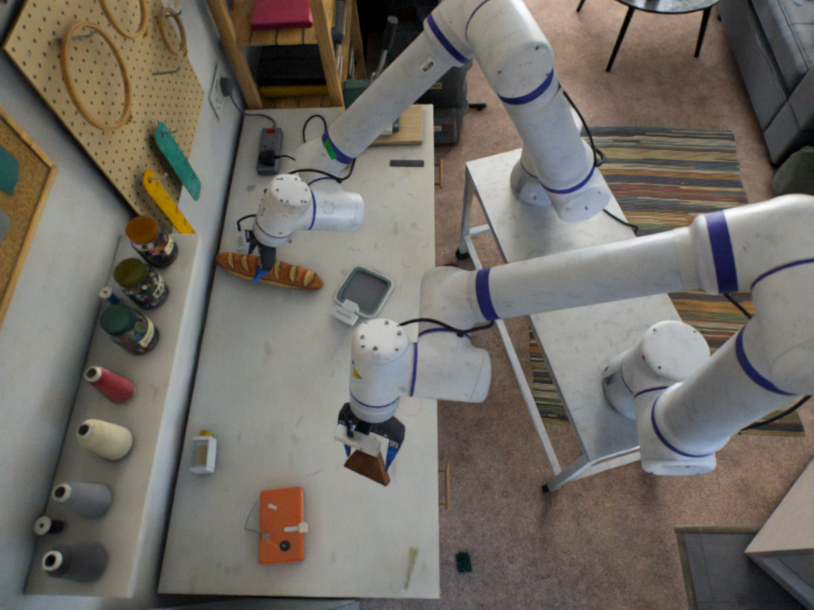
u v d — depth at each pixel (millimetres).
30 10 878
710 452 1148
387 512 1332
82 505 867
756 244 790
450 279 1049
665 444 1194
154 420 994
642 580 1902
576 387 1564
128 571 886
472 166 1924
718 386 930
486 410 2188
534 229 1800
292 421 1441
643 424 1283
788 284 744
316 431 1427
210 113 1672
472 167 1922
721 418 982
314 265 1644
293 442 1417
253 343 1543
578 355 1605
